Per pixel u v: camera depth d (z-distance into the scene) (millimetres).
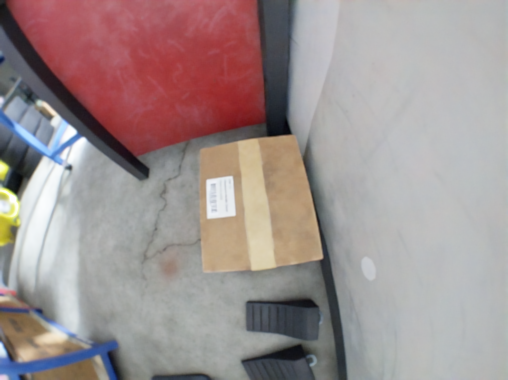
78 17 121
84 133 366
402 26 75
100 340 435
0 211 483
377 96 153
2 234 489
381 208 197
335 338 408
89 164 778
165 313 494
